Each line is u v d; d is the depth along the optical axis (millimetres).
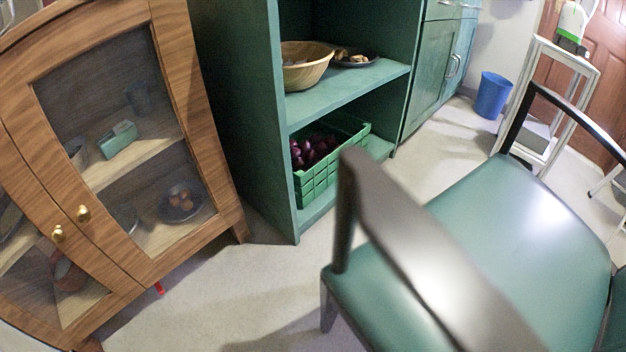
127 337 570
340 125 1075
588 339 196
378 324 279
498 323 107
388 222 153
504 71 1426
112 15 248
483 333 104
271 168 652
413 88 948
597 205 932
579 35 593
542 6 949
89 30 231
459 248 141
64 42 206
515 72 1366
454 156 1212
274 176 666
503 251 327
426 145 1273
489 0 1198
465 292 121
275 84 446
